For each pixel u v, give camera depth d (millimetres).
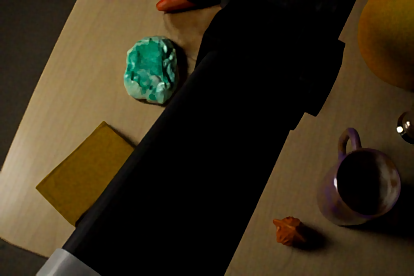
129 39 624
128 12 640
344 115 589
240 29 224
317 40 227
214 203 159
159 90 568
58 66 608
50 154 564
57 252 135
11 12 1502
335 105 594
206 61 210
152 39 595
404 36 497
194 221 153
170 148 171
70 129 576
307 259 523
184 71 608
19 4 1514
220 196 162
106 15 638
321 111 591
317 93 236
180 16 638
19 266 1206
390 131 582
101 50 617
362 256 524
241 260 522
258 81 206
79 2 646
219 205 159
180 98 191
